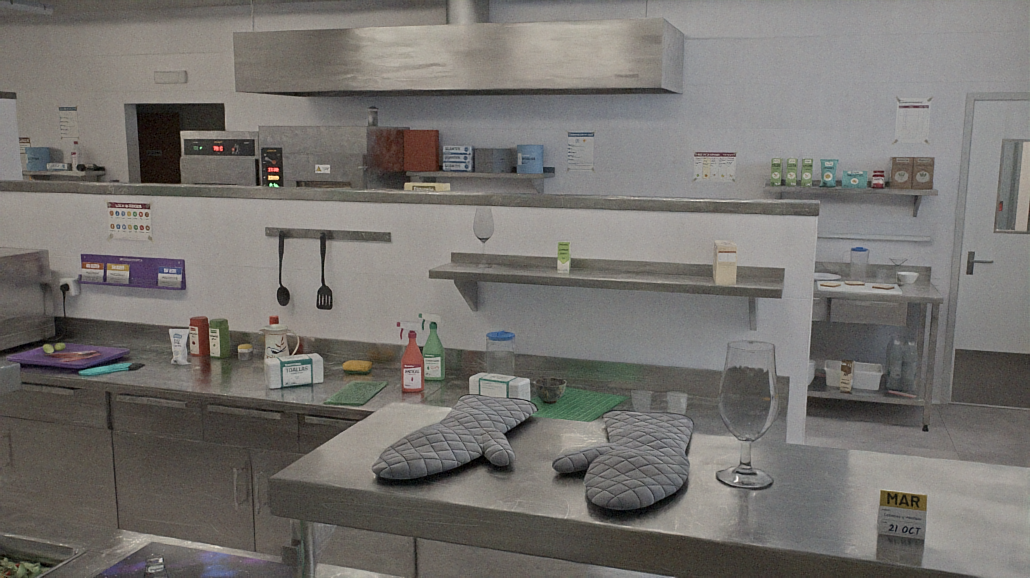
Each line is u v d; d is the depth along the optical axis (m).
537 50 5.848
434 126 7.198
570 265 3.404
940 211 6.154
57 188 4.248
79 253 4.277
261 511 3.477
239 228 3.980
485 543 1.122
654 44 5.613
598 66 5.742
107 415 3.646
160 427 3.566
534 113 6.928
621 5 6.600
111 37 8.015
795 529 1.058
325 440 3.336
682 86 6.534
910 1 6.012
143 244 4.154
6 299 4.026
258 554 2.112
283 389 3.479
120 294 4.240
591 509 1.111
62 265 4.320
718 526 1.065
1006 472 1.242
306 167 6.641
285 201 3.887
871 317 5.703
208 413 3.483
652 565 1.058
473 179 7.166
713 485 1.190
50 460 3.773
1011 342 6.144
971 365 6.243
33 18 8.245
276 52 6.435
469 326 3.710
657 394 3.438
